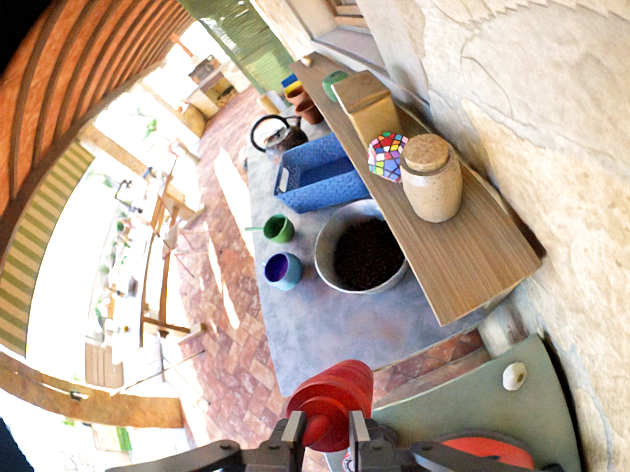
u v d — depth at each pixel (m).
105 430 1.561
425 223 0.332
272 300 0.668
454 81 0.248
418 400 0.357
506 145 0.226
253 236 0.820
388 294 0.540
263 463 0.055
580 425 0.187
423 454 0.061
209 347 1.867
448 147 0.248
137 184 2.680
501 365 0.323
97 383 1.912
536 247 0.266
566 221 0.178
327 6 0.753
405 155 0.253
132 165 2.516
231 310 1.929
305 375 0.532
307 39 1.008
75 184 1.552
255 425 1.378
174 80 4.634
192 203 3.212
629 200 0.083
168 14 1.967
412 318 0.494
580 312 0.194
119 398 1.171
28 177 0.787
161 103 3.554
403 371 1.208
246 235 2.246
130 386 1.014
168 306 2.434
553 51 0.082
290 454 0.069
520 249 0.259
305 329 0.587
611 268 0.123
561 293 0.233
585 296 0.177
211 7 1.487
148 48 2.378
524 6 0.070
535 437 0.228
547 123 0.143
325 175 0.785
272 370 1.530
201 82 4.379
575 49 0.062
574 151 0.127
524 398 0.276
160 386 1.971
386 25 0.273
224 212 2.621
